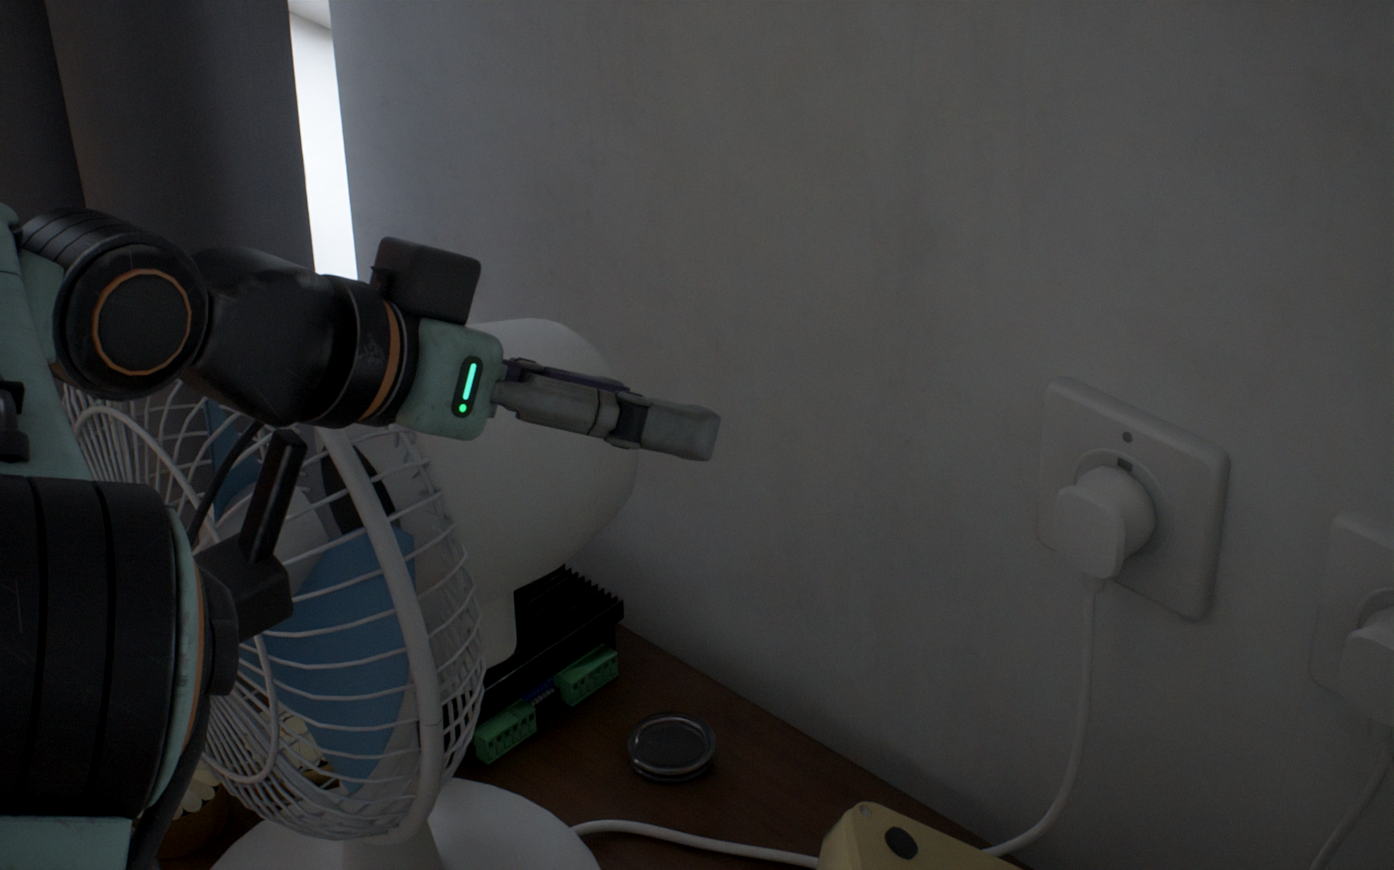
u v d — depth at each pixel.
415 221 1.314
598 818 1.191
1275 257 0.951
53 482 0.515
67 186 1.198
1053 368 1.054
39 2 1.149
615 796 1.202
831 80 1.067
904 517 1.158
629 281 1.217
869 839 0.995
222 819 1.185
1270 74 0.917
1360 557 0.975
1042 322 1.046
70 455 0.558
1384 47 0.880
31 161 1.184
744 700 1.254
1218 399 1.001
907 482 1.146
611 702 1.254
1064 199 1.009
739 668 1.295
